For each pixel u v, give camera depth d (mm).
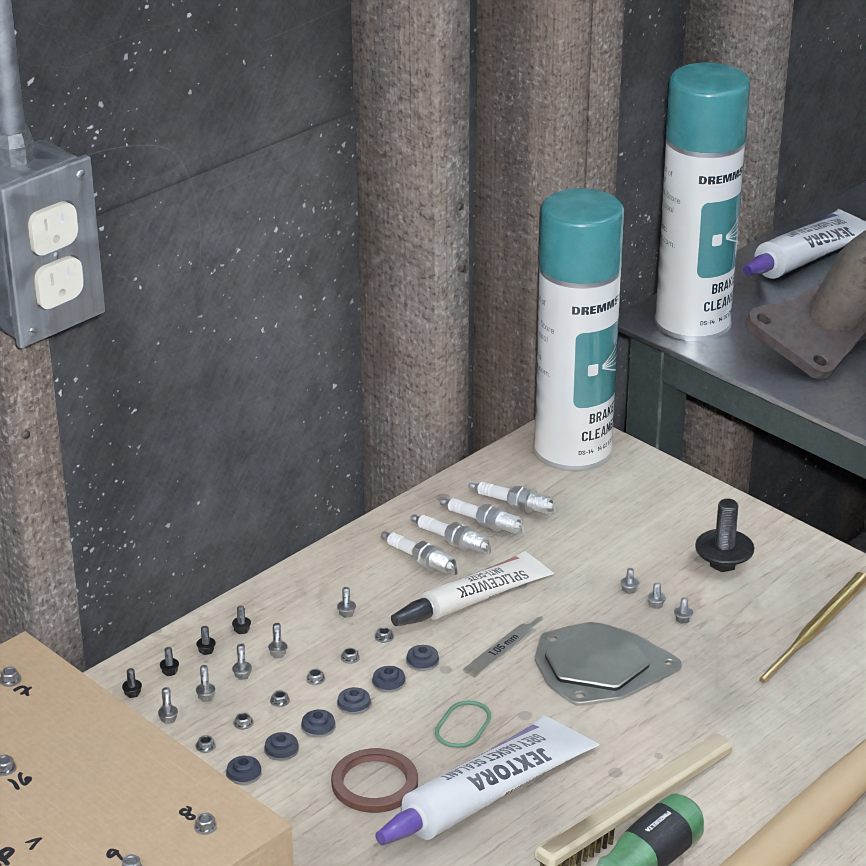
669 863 1402
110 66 1521
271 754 1492
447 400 1796
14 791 1353
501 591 1644
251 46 1609
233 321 1706
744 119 1756
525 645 1599
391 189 1718
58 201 1352
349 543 1706
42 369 1459
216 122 1613
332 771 1484
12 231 1334
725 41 1957
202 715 1533
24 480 1487
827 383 1791
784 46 1950
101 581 1711
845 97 2227
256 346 1736
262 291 1716
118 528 1701
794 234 1943
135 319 1628
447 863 1410
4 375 1438
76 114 1516
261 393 1763
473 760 1458
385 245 1751
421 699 1548
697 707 1540
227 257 1673
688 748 1504
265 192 1676
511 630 1614
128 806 1341
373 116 1699
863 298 1796
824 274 1946
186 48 1565
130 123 1554
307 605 1640
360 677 1568
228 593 1652
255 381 1752
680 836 1396
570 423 1768
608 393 1766
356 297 1800
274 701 1542
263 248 1698
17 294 1357
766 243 1924
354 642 1602
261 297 1718
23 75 1470
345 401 1843
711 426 2160
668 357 1863
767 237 2006
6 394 1446
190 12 1554
